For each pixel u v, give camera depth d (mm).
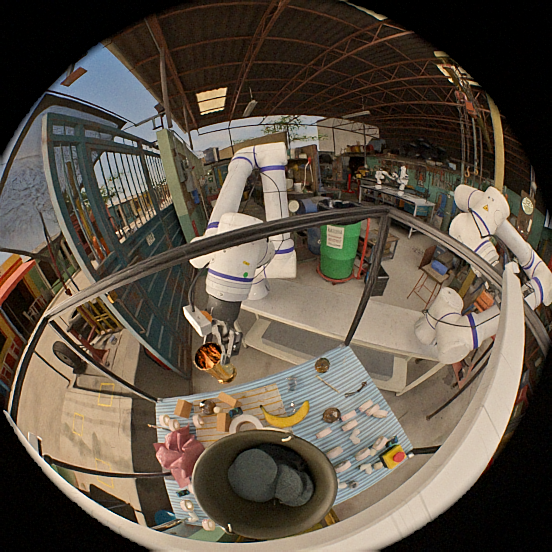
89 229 1405
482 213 138
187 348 1483
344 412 430
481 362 583
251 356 1474
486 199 112
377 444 285
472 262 120
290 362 1269
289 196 3009
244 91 2950
